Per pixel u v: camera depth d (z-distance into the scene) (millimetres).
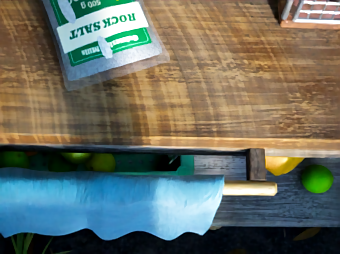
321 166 1336
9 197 874
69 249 1630
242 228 1670
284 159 1297
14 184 861
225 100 853
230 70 867
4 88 843
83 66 834
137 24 849
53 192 866
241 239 1661
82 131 829
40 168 1347
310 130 846
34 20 876
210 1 898
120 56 840
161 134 834
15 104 836
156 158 1367
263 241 1662
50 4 857
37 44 865
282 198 1357
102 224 960
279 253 1654
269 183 885
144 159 1365
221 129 840
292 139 841
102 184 866
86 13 843
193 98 851
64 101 841
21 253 1602
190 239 1654
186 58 869
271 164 1309
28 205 909
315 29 893
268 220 1340
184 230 1029
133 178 871
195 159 1374
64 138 834
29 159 1352
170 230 1011
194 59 869
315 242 1667
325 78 870
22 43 864
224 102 852
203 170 1367
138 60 845
